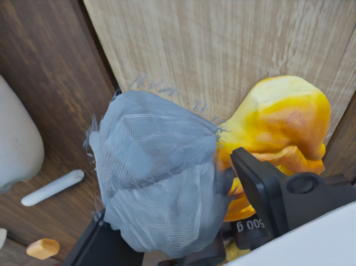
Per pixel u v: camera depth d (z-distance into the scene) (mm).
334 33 113
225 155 121
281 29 105
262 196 58
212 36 99
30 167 95
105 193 66
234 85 124
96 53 91
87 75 96
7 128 77
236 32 100
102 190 66
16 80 87
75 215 182
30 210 160
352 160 245
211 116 138
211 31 97
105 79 101
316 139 123
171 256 80
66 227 194
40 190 138
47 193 138
